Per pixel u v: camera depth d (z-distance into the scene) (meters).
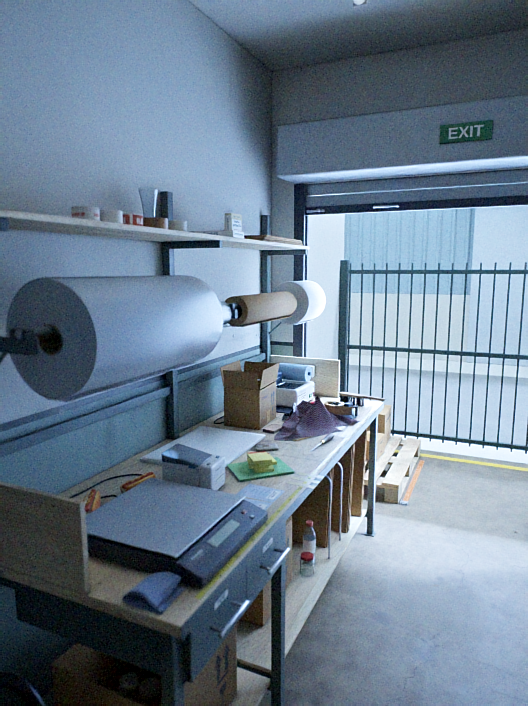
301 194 3.290
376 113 2.771
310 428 2.547
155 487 1.737
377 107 3.027
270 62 3.117
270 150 3.321
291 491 1.870
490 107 2.543
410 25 2.646
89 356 1.316
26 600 1.452
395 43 2.856
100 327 1.314
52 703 1.783
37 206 1.700
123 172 2.069
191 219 2.538
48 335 1.404
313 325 4.309
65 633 1.403
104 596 1.268
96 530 1.450
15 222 1.380
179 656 1.221
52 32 1.710
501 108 2.524
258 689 1.842
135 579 1.338
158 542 1.386
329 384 3.253
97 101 1.915
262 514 1.623
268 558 1.642
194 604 1.238
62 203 1.795
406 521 3.428
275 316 2.612
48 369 1.383
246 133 3.006
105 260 2.007
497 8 2.473
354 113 3.086
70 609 1.380
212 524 1.484
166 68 2.280
